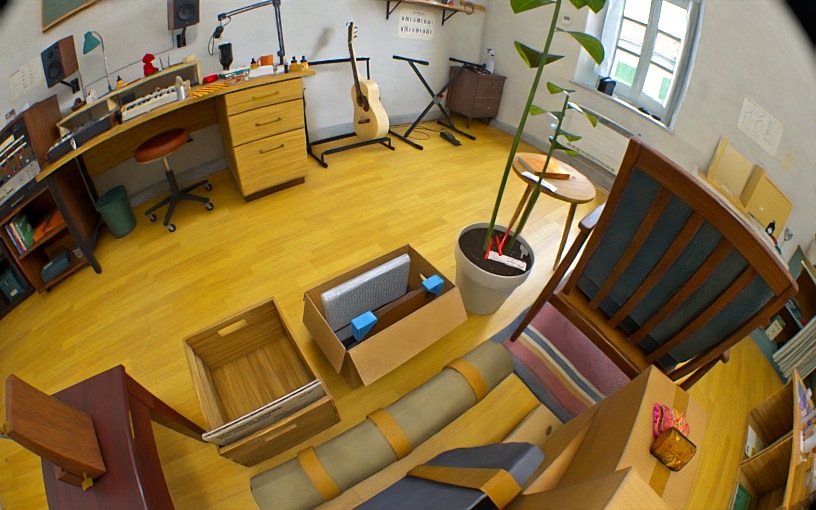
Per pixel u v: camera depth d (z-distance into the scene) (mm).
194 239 1426
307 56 1809
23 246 754
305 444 816
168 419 551
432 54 2391
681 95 1390
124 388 406
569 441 536
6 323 735
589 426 544
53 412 223
